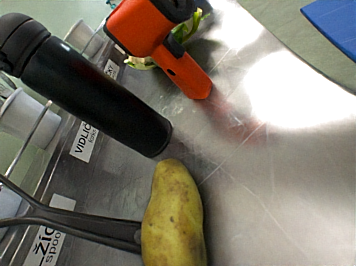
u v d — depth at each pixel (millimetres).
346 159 95
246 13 236
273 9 1210
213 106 196
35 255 206
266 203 106
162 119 226
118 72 521
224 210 122
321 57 799
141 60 308
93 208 255
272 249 96
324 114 110
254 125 142
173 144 212
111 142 341
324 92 117
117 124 188
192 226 106
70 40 590
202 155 170
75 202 270
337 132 103
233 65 204
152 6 119
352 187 90
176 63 186
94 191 282
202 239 106
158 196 130
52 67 150
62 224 153
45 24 658
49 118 364
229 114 171
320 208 92
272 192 107
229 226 114
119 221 154
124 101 189
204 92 208
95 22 915
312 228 91
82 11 878
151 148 214
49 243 219
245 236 105
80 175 301
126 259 160
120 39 181
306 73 131
